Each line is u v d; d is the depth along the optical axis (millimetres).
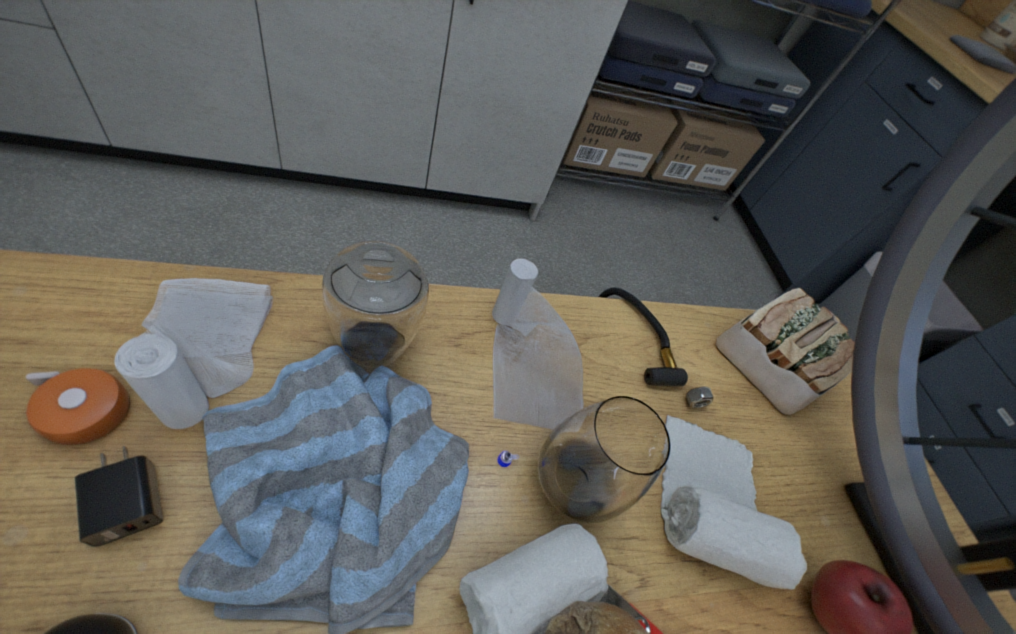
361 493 325
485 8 1190
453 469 369
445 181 1625
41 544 298
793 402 507
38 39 1141
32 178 1373
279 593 292
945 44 1433
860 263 1808
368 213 1642
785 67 1716
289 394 367
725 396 519
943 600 365
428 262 1585
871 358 426
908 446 401
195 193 1496
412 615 322
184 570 292
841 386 578
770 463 483
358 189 1698
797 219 1882
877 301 422
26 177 1369
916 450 403
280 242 1473
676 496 412
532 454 420
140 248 1333
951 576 362
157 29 1151
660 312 569
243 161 1477
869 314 428
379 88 1331
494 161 1578
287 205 1567
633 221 2022
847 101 1705
